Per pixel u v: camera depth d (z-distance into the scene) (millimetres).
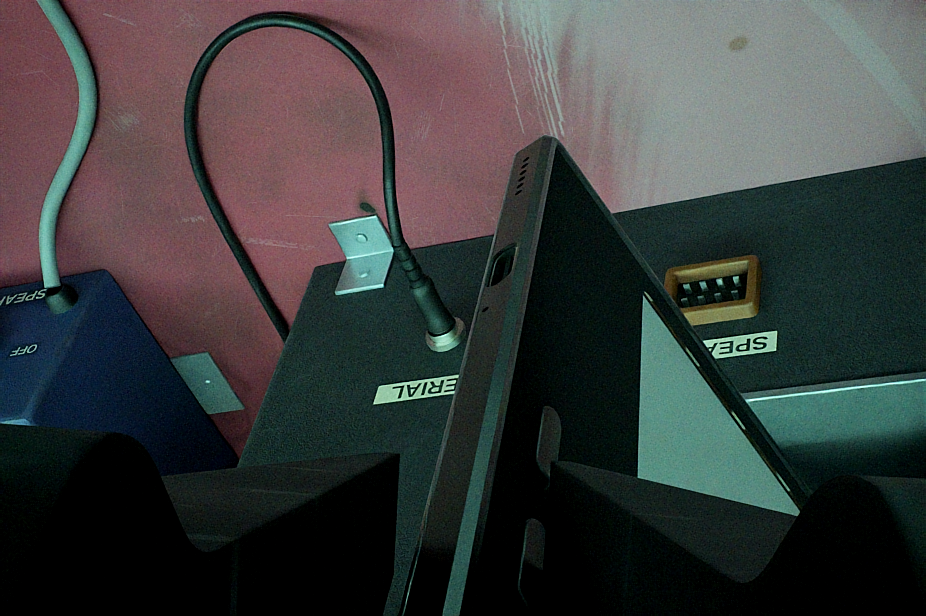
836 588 54
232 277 698
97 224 691
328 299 659
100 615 54
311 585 90
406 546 531
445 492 124
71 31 611
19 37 625
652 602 83
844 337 527
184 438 745
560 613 113
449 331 600
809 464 536
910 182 573
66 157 657
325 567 94
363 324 636
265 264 688
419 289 587
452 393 581
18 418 644
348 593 102
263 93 620
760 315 550
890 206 568
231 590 71
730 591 68
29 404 648
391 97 609
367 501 107
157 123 642
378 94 572
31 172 676
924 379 498
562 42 576
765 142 590
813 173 596
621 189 619
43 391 654
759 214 592
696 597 74
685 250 593
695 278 575
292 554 84
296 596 86
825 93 570
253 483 94
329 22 590
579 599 105
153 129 645
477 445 127
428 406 581
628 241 201
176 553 62
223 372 745
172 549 61
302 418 605
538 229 170
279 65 609
